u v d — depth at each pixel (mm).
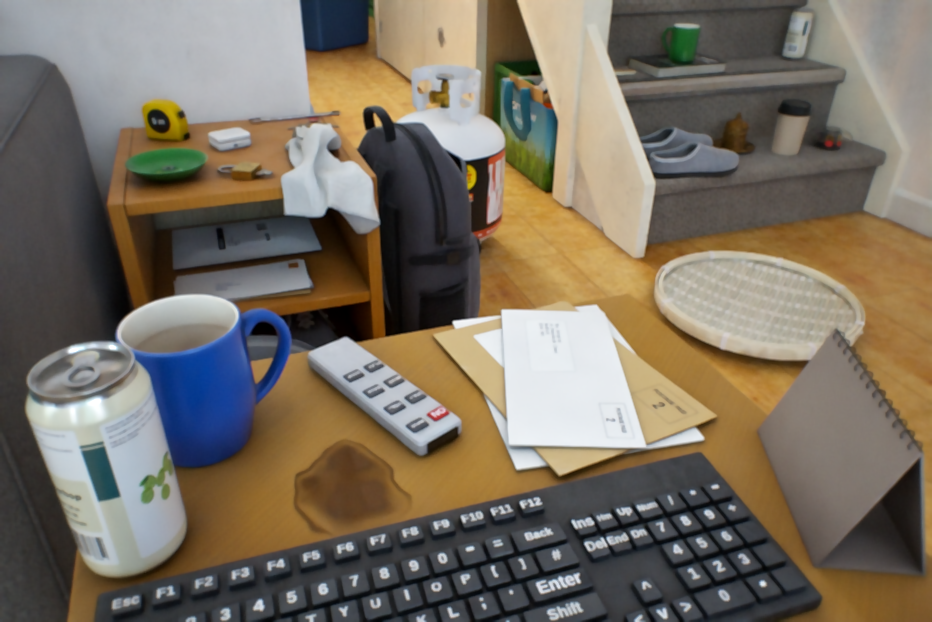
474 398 631
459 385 647
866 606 452
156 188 1062
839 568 476
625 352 691
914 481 445
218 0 1295
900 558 484
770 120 2199
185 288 1205
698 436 586
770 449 570
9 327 656
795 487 523
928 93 1988
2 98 921
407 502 522
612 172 1926
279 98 1414
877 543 494
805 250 1957
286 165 1160
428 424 570
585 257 1900
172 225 1433
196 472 546
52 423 388
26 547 692
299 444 575
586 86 1981
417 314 1384
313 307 1196
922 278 1822
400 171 1282
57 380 401
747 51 2314
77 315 963
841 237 2035
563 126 2117
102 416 393
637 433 580
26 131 888
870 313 1664
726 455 572
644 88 1961
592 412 603
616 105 1857
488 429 595
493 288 1743
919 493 441
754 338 1536
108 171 1370
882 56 2101
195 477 541
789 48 2270
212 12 1301
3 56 1140
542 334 715
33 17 1212
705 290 1723
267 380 595
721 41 2262
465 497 527
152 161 1124
